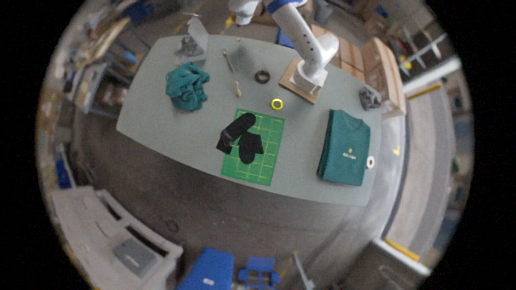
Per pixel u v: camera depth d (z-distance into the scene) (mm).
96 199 717
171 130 541
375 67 824
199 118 546
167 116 547
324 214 1270
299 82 520
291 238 1242
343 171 496
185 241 1206
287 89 561
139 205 1247
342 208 1275
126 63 1199
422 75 683
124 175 1281
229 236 1242
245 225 1259
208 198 1283
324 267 1177
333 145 499
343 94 565
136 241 703
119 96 1187
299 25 223
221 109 550
